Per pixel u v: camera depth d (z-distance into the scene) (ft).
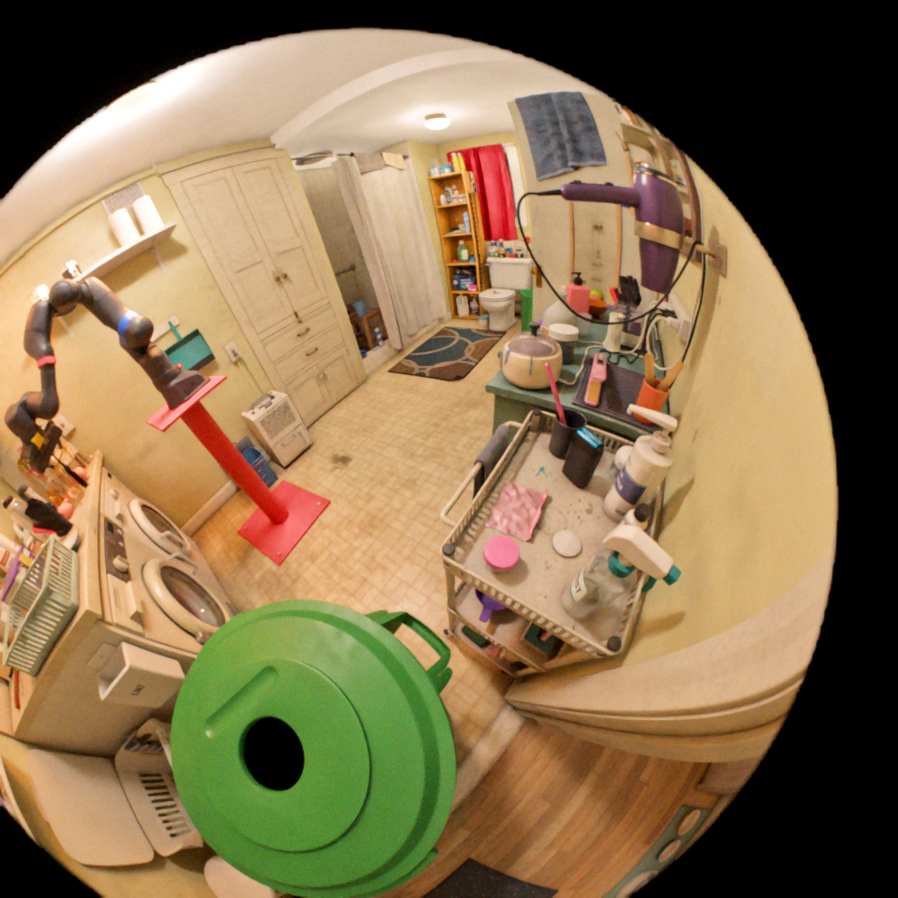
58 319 2.310
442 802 0.860
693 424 0.945
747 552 0.339
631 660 0.789
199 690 1.417
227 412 5.653
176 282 3.649
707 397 0.782
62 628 1.255
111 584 1.914
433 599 3.751
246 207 3.604
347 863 0.673
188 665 2.212
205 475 5.860
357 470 5.817
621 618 0.978
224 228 3.624
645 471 0.964
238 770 1.044
